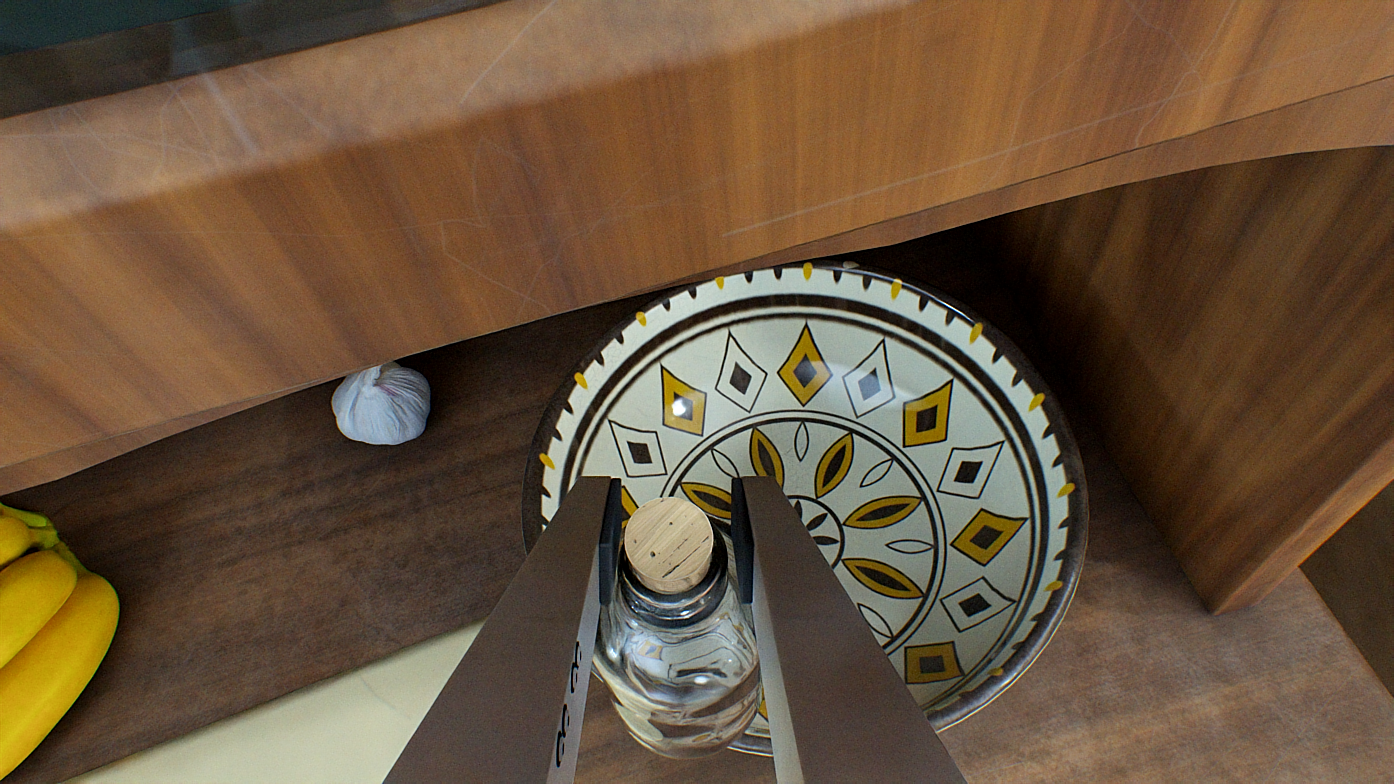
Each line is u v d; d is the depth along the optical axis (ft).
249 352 0.396
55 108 0.322
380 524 1.760
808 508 1.662
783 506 0.586
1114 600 1.575
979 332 1.535
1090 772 1.446
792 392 1.746
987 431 1.579
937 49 0.368
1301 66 0.435
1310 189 1.089
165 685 1.639
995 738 1.480
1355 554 2.495
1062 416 1.432
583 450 1.584
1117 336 1.562
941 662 1.442
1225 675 1.503
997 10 0.361
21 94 0.326
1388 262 1.019
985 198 0.566
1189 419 1.438
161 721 1.608
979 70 0.382
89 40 0.338
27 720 1.534
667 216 0.398
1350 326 1.092
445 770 0.336
